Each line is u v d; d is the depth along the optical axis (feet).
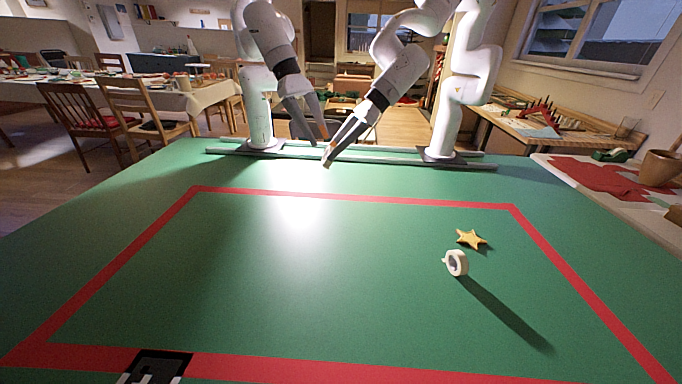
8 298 1.542
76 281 1.657
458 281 1.780
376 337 1.423
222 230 2.131
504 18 10.084
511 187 2.990
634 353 1.417
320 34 25.634
